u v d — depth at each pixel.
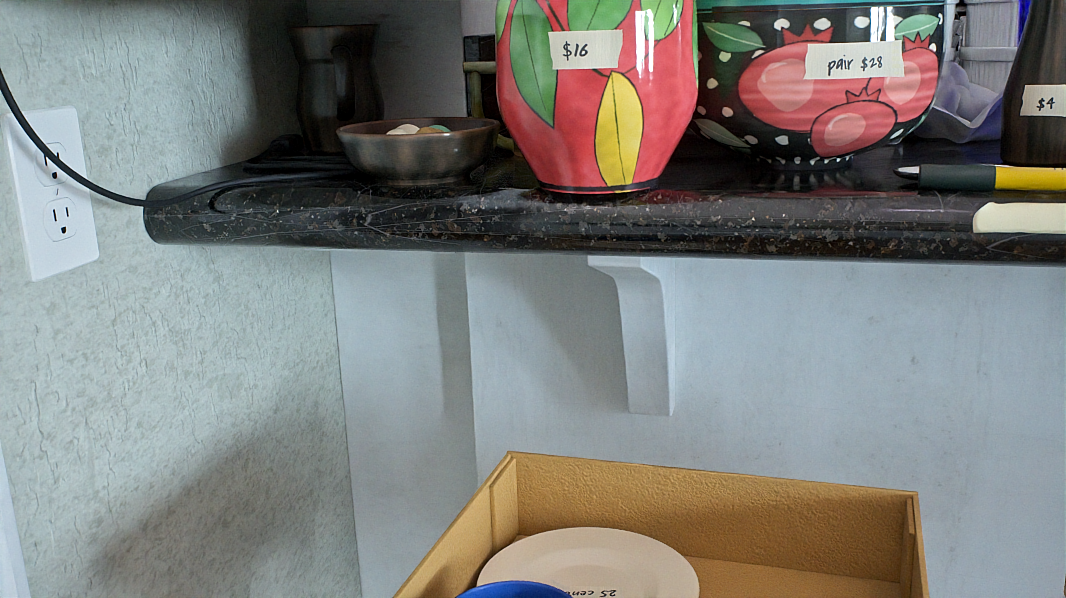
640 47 0.658
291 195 0.777
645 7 0.654
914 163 0.792
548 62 0.665
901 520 0.697
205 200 0.793
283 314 1.034
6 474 0.652
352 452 1.195
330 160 0.893
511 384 1.085
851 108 0.708
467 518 0.692
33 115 0.680
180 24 0.845
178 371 0.860
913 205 0.664
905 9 0.698
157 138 0.820
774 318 0.993
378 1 1.036
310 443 1.103
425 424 1.160
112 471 0.781
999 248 0.651
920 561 0.607
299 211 0.770
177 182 0.828
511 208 0.730
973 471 0.986
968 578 1.017
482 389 1.095
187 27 0.855
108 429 0.774
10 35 0.664
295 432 1.068
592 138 0.677
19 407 0.684
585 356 1.055
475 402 1.102
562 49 0.658
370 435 1.182
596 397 1.064
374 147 0.747
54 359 0.715
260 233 0.784
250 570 0.988
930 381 0.972
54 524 0.721
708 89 0.745
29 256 0.683
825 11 0.688
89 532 0.757
